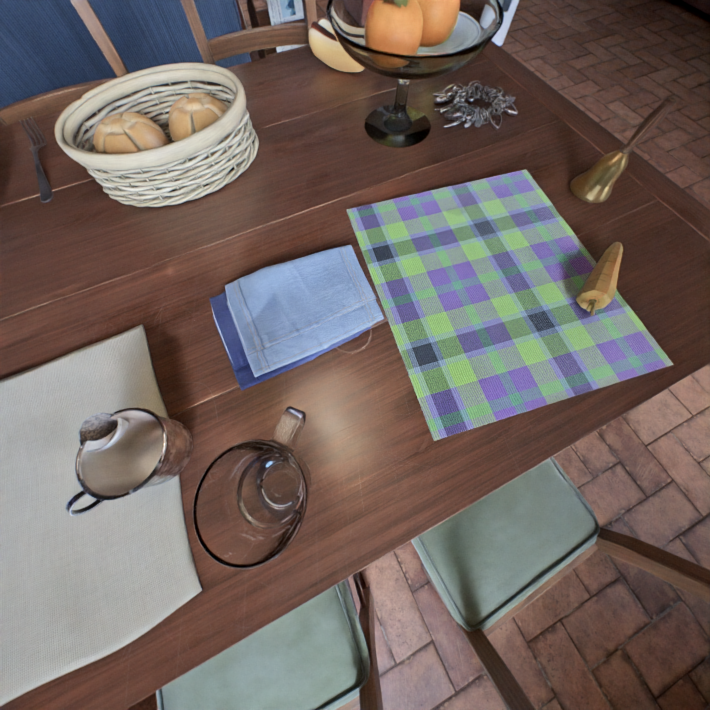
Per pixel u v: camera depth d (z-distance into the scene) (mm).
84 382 299
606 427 1021
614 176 364
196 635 223
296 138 449
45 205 399
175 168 357
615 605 833
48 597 231
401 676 779
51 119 472
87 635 221
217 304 331
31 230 382
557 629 813
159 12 1425
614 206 390
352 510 255
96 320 329
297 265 336
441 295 334
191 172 368
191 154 350
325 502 257
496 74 512
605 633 809
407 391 295
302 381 300
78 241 374
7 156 438
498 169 419
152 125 381
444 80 506
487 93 472
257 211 391
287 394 295
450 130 454
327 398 293
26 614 226
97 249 369
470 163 424
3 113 635
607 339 311
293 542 246
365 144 442
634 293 338
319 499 258
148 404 289
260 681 444
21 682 211
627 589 846
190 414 288
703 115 1688
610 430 1017
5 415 287
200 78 405
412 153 434
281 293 328
